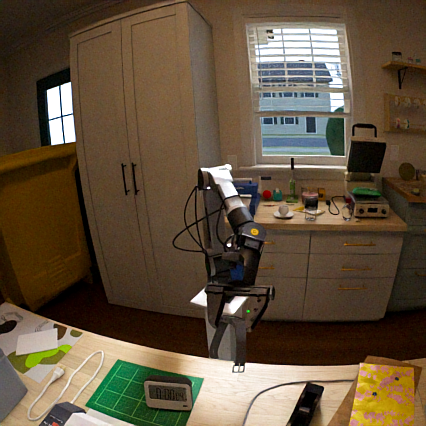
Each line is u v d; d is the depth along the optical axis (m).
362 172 1.628
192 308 1.936
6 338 0.682
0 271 1.846
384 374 0.499
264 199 1.990
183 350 1.645
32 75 2.281
